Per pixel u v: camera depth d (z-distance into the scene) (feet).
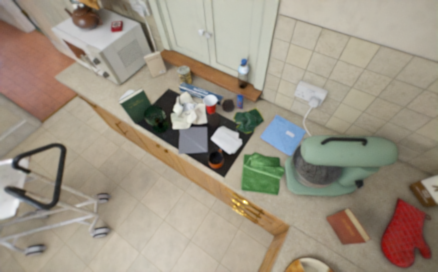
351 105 3.376
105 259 5.585
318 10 2.631
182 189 6.510
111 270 5.452
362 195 3.374
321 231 3.119
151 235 5.858
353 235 2.681
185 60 4.826
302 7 2.709
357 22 2.496
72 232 5.955
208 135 4.036
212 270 5.391
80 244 5.790
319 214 3.243
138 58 4.860
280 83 3.870
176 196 6.403
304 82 3.531
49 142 7.537
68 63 9.749
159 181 6.665
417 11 2.134
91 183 6.694
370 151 2.481
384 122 3.276
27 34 11.047
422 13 2.124
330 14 2.591
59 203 4.181
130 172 6.851
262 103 4.414
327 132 4.002
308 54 3.127
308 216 3.232
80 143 7.479
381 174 3.545
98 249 5.713
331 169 3.214
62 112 8.239
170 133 4.084
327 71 3.162
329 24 2.682
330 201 3.339
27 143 7.541
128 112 3.898
